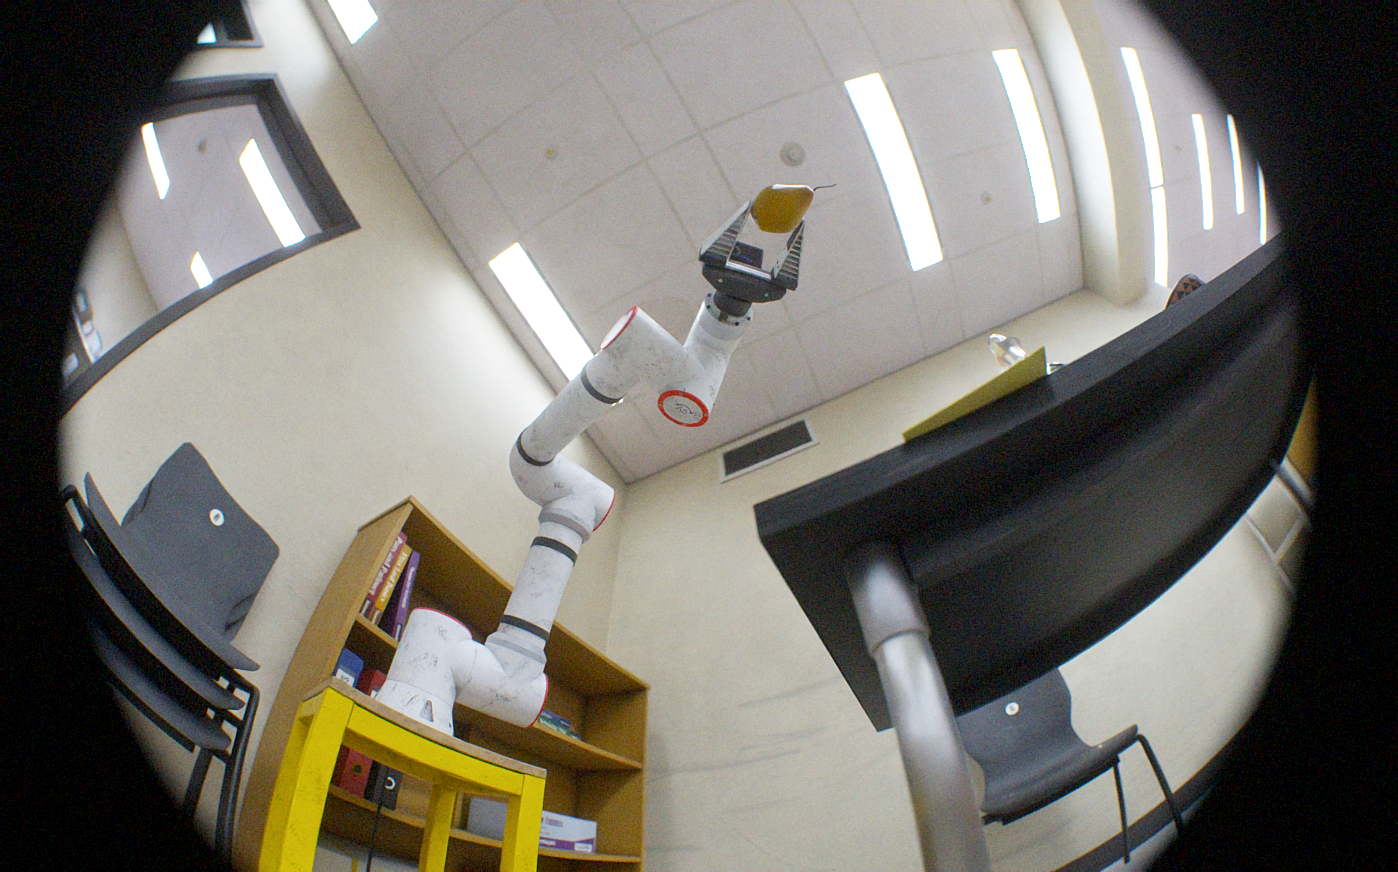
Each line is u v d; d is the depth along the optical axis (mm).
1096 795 522
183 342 563
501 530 1674
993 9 1091
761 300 594
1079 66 976
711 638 1771
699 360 642
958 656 499
